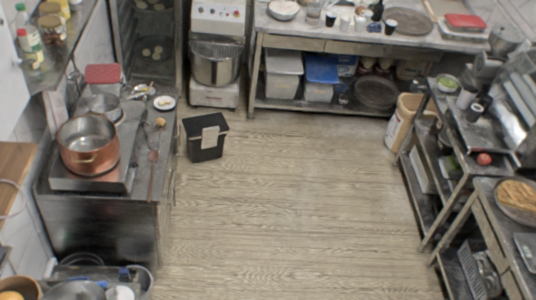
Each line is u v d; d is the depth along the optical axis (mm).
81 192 2222
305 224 3257
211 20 3494
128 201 2241
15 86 1592
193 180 3406
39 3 2145
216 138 3414
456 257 2979
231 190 3386
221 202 3298
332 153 3796
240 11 3538
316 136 3916
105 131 2306
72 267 2050
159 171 2376
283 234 3174
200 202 3274
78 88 2663
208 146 3440
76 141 2290
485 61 2920
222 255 2998
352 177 3635
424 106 3325
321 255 3095
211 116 3460
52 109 2093
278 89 3856
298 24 3398
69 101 2415
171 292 2777
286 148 3768
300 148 3789
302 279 2951
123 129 2413
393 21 3423
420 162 3431
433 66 4557
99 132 2316
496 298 2635
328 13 3402
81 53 2838
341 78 4261
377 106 3972
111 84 2586
